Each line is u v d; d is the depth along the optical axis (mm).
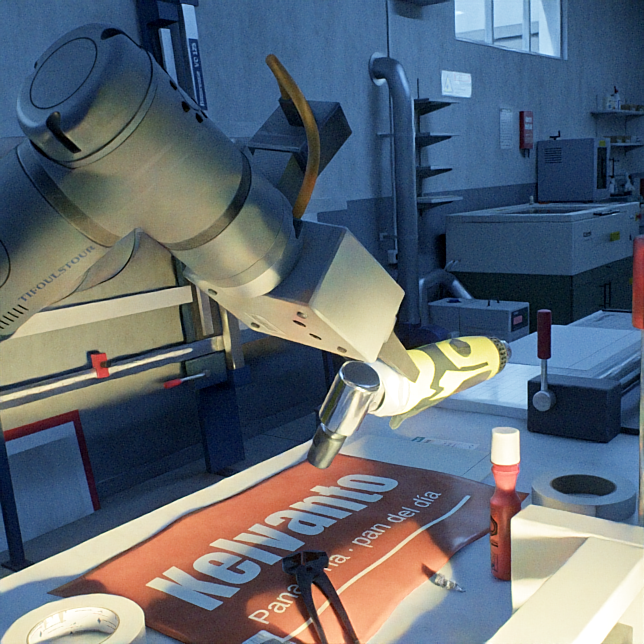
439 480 1157
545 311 1290
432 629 795
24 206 375
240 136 3969
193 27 3638
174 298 3608
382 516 1048
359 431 1406
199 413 3751
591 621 571
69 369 3463
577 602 595
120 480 3704
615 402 1298
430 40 5543
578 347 1854
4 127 3009
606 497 1020
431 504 1079
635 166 9036
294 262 461
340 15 4757
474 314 5187
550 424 1335
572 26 7421
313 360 4764
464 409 1492
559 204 6264
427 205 5281
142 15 3565
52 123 356
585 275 5370
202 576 920
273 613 835
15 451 3260
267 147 476
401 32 5263
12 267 382
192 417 4038
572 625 566
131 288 3693
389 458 1260
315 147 453
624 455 1235
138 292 3725
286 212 451
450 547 951
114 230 393
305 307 451
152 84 364
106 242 398
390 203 5288
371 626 802
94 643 798
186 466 3991
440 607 834
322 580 874
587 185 6734
